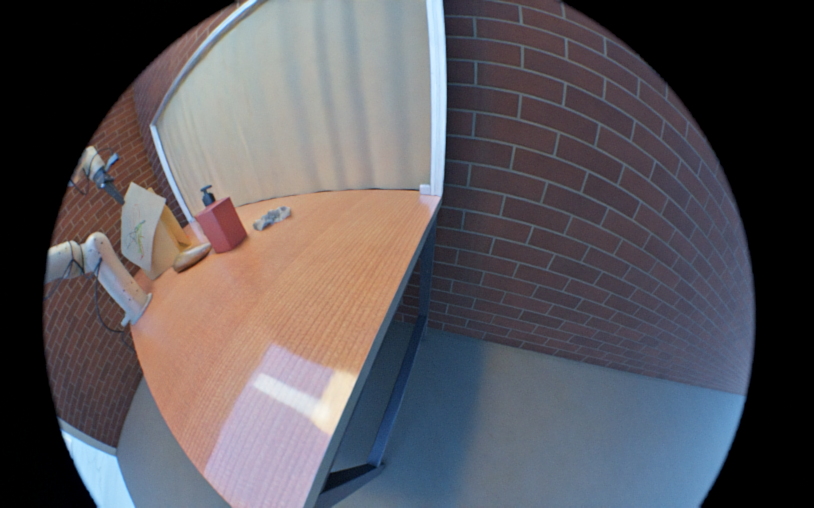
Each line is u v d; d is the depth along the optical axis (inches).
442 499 23.00
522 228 20.43
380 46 7.30
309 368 7.58
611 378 30.68
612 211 12.92
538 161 13.72
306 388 7.04
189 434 5.19
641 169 7.07
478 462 26.26
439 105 11.24
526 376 34.84
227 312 9.90
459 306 35.03
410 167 18.53
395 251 12.24
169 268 16.77
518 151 13.86
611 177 10.34
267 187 24.24
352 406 7.41
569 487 19.54
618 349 26.93
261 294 10.62
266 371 7.48
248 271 12.42
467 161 16.82
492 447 27.53
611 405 26.87
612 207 12.61
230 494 4.01
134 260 11.98
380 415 32.61
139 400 28.00
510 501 20.96
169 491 14.91
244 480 4.53
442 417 31.79
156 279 15.77
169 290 12.90
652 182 6.95
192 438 5.11
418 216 15.47
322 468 5.51
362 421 31.99
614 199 11.82
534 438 27.16
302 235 14.86
